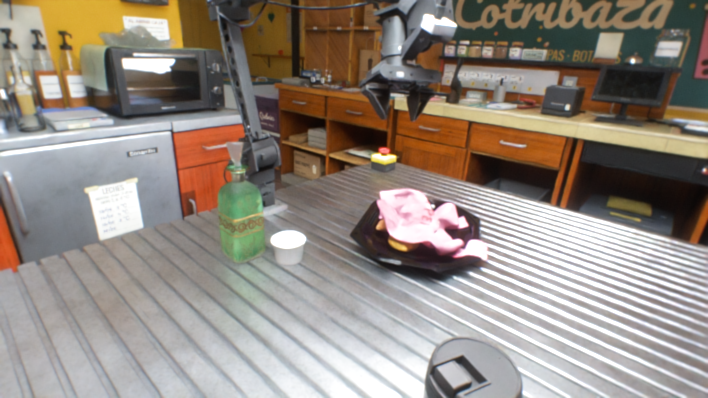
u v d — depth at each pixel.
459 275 0.768
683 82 2.900
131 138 1.338
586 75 2.075
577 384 0.529
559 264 0.834
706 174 1.471
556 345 0.592
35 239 1.205
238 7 0.881
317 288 0.708
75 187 1.249
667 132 1.549
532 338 0.604
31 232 1.192
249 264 0.789
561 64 2.095
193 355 0.543
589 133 1.674
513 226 1.001
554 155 1.803
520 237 0.941
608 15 3.104
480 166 2.297
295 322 0.617
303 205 1.075
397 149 2.417
